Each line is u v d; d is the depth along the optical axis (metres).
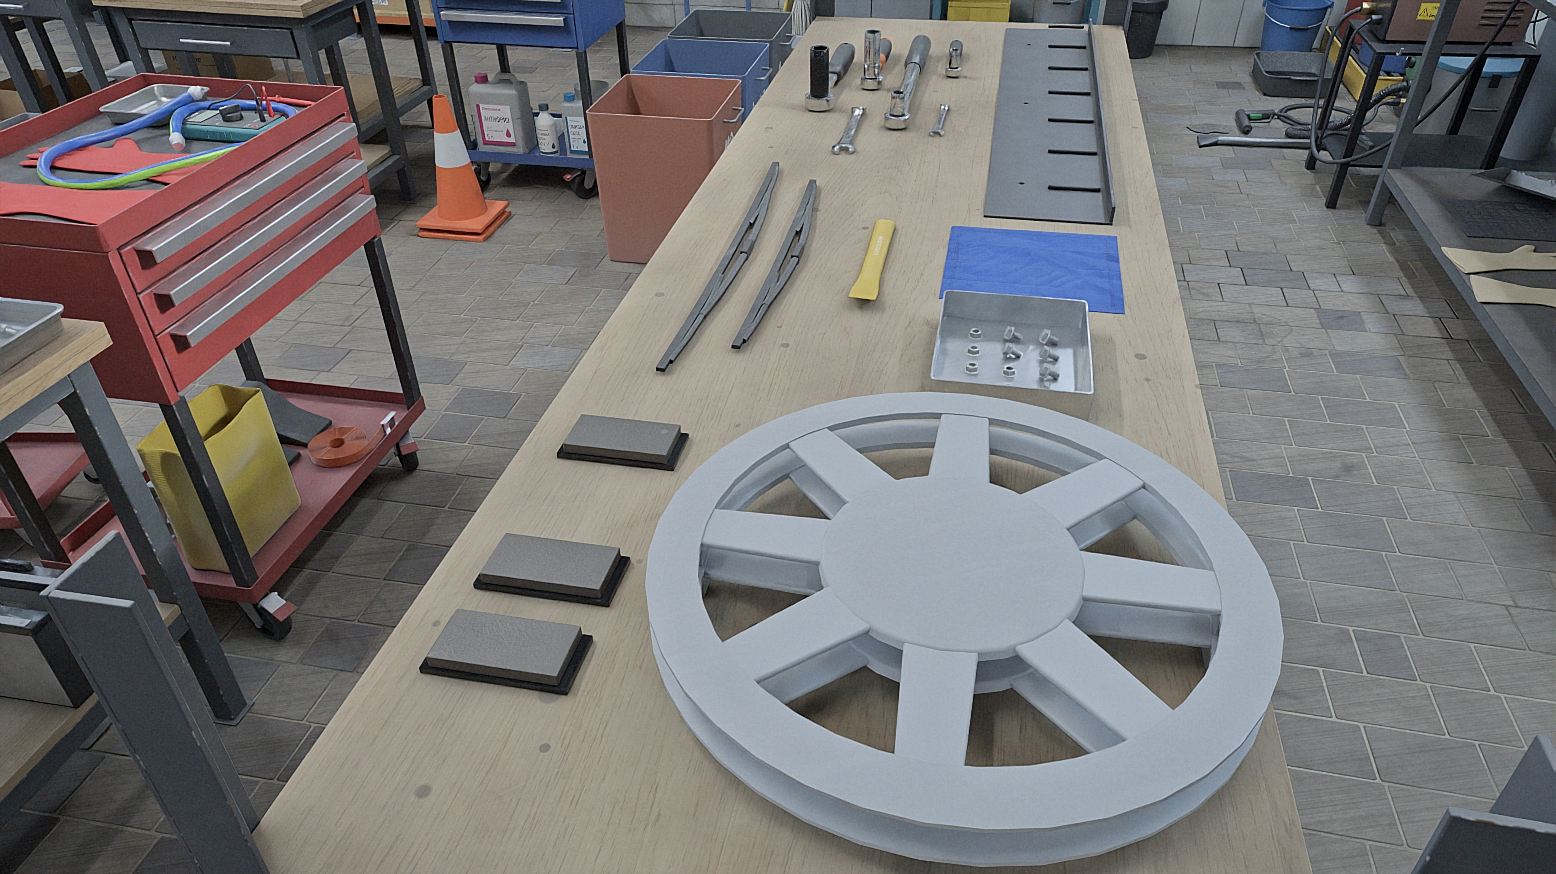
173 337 1.733
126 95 2.153
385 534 2.369
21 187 1.764
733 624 0.675
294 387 2.600
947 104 1.490
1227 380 2.834
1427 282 3.267
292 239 2.000
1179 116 4.550
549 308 3.229
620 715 0.617
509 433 2.685
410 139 4.470
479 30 3.616
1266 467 2.520
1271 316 3.114
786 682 0.600
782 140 1.402
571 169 4.171
